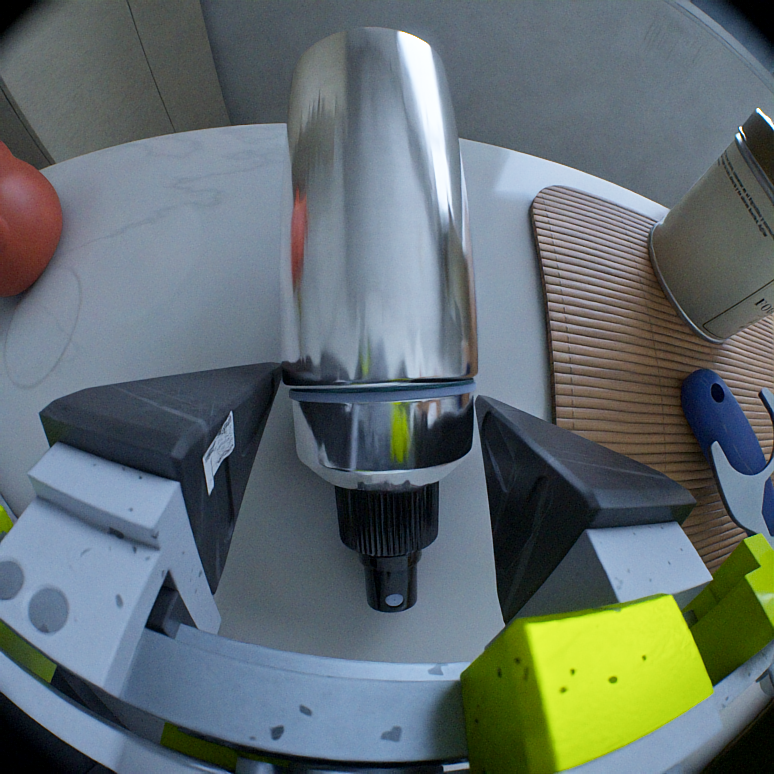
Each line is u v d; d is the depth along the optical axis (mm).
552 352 127
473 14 648
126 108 529
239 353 123
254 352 123
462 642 99
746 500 86
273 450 114
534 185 157
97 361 118
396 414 72
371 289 69
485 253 141
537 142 1102
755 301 94
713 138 732
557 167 164
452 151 77
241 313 127
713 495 113
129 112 546
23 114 254
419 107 70
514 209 150
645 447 118
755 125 55
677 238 123
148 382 57
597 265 140
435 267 72
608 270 140
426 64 72
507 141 1133
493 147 163
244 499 109
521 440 68
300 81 75
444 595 104
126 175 148
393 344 69
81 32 259
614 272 140
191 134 158
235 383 69
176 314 126
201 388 61
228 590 99
